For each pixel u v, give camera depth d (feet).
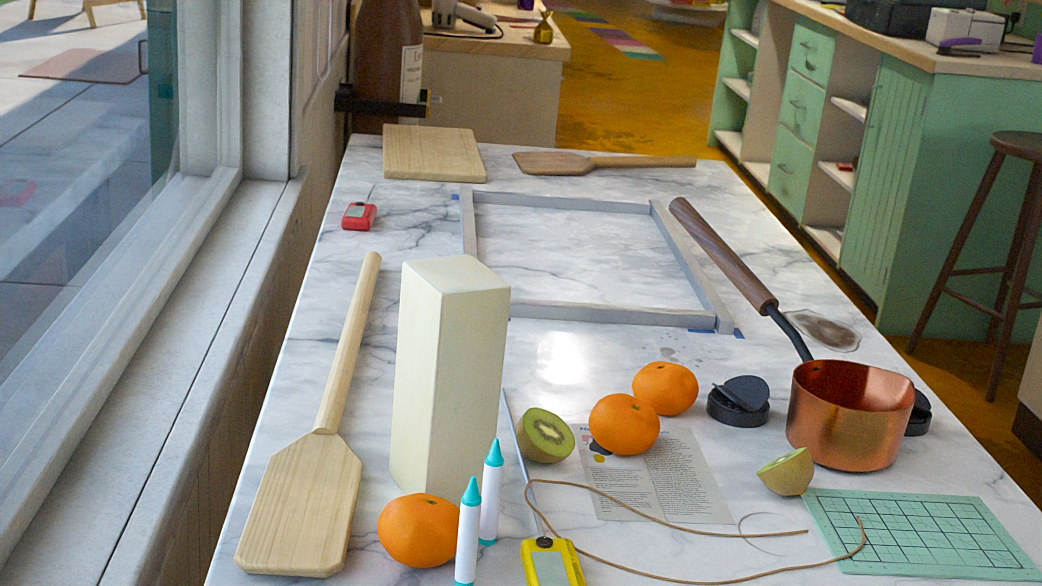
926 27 12.572
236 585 2.784
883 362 4.484
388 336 4.280
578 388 4.007
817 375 3.840
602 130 20.450
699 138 20.565
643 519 3.233
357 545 2.989
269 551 2.838
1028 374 10.048
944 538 3.268
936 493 3.535
